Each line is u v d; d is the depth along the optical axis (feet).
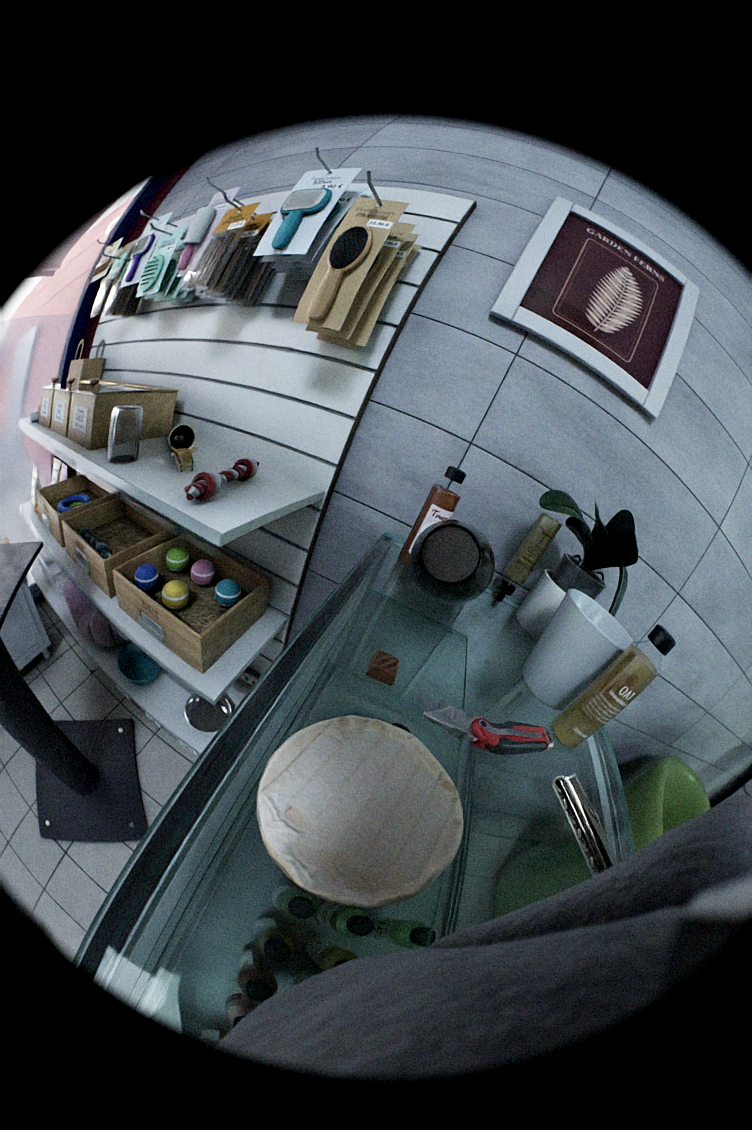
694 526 1.345
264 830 0.375
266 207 0.677
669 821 1.846
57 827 0.946
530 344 1.183
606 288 0.770
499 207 0.601
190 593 1.966
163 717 2.117
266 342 1.399
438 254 0.922
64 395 0.904
